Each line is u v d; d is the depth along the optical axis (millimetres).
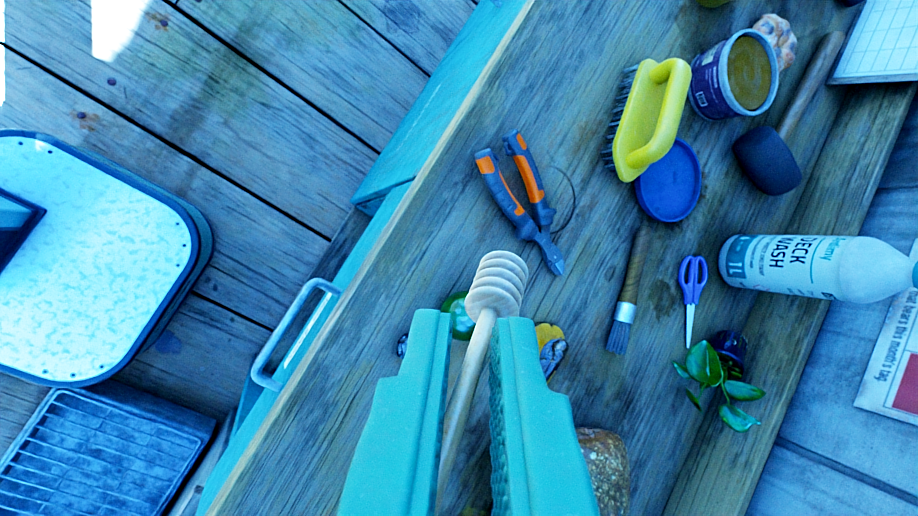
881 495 495
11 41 954
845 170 681
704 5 602
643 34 564
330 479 432
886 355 556
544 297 524
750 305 682
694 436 646
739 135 650
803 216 696
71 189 805
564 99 520
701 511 586
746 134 632
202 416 1129
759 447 571
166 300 875
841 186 673
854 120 715
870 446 525
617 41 548
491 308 145
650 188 579
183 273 885
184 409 1113
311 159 1217
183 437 1115
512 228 501
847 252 495
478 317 151
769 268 569
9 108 958
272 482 410
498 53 492
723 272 633
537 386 95
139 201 848
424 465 75
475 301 147
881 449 516
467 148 473
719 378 551
